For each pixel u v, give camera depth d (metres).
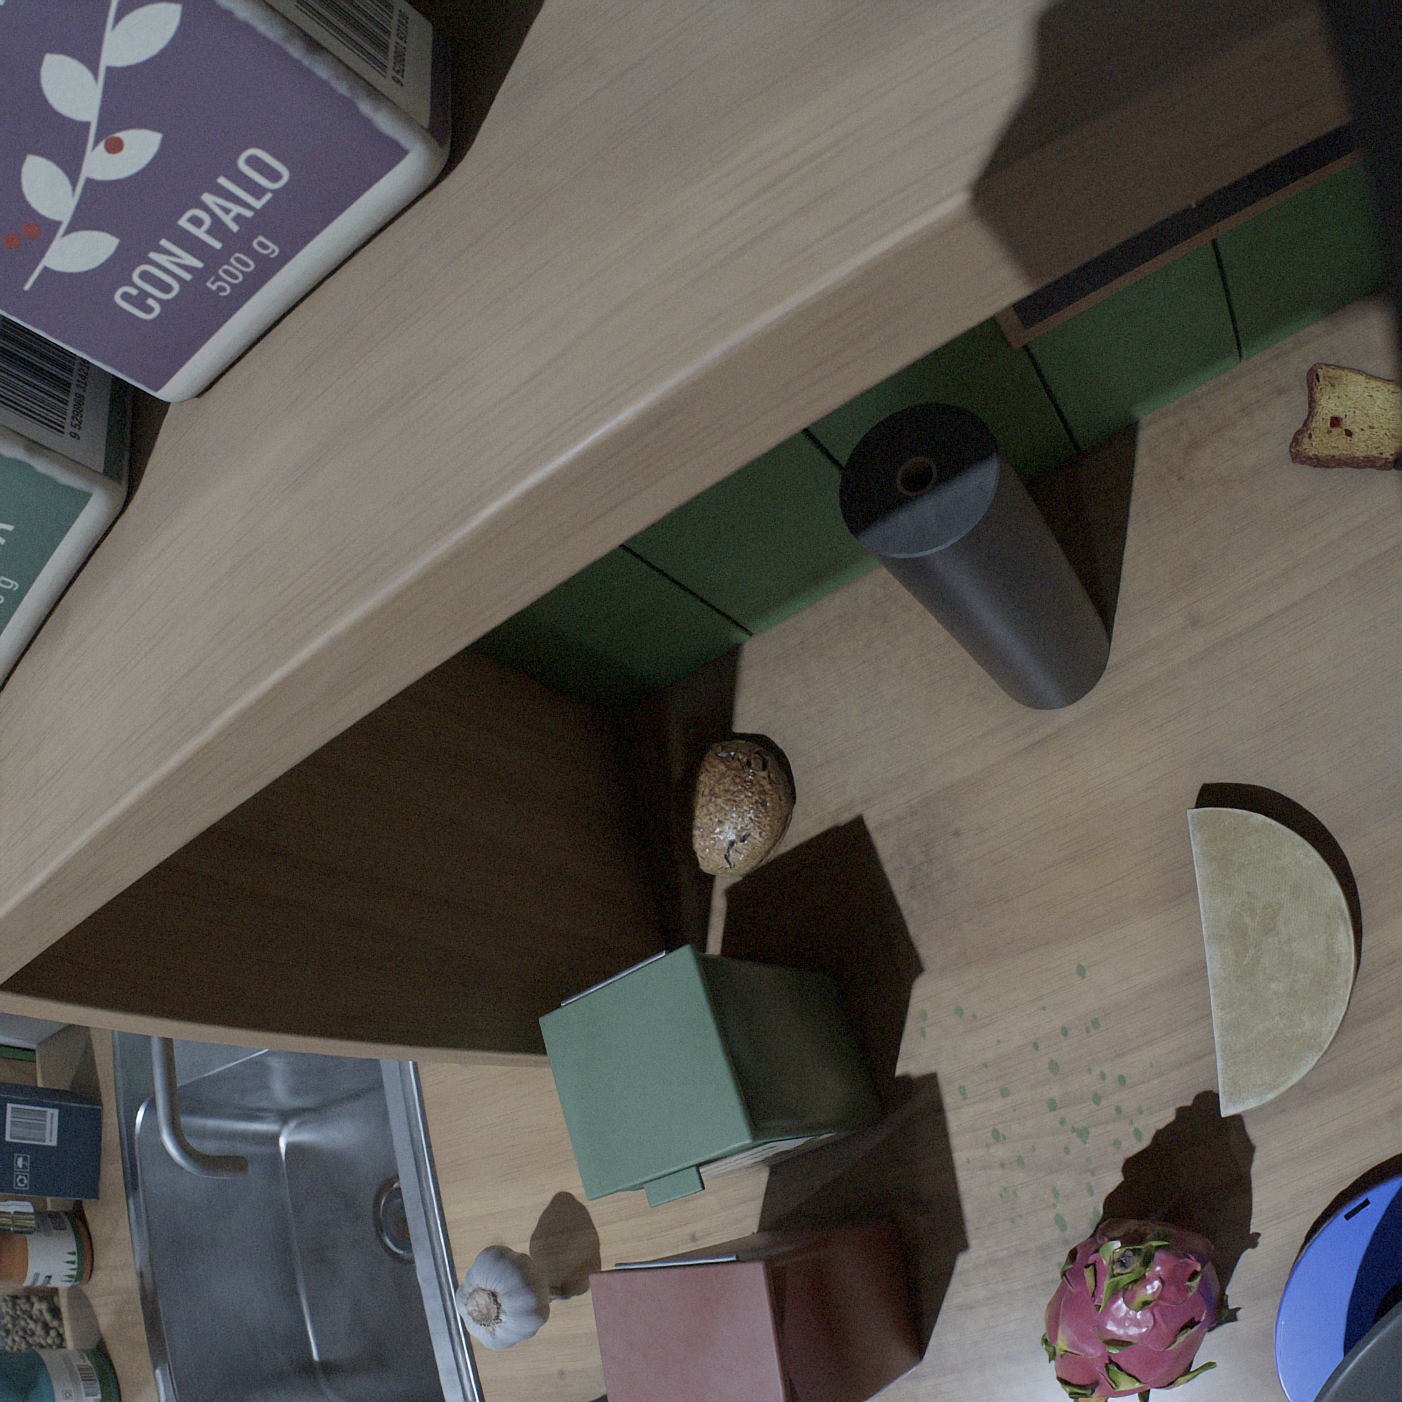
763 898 0.565
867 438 0.380
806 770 0.574
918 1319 0.441
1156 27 0.101
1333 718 0.418
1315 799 0.413
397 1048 0.391
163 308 0.189
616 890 0.575
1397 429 0.420
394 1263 0.851
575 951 0.517
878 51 0.126
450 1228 0.617
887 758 0.548
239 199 0.171
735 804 0.560
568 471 0.137
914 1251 0.455
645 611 0.570
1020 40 0.112
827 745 0.571
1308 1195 0.360
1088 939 0.458
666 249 0.137
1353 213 0.397
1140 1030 0.430
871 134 0.122
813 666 0.591
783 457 0.485
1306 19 0.089
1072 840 0.477
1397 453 0.418
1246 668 0.450
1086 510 0.521
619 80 0.160
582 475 0.138
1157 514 0.497
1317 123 0.103
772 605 0.595
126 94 0.143
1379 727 0.403
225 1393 0.772
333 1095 0.927
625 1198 0.554
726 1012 0.413
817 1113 0.429
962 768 0.522
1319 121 0.103
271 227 0.179
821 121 0.128
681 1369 0.357
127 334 0.192
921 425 0.368
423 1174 0.638
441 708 0.517
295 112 0.157
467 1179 0.621
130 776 0.183
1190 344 0.468
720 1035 0.398
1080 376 0.476
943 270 0.119
